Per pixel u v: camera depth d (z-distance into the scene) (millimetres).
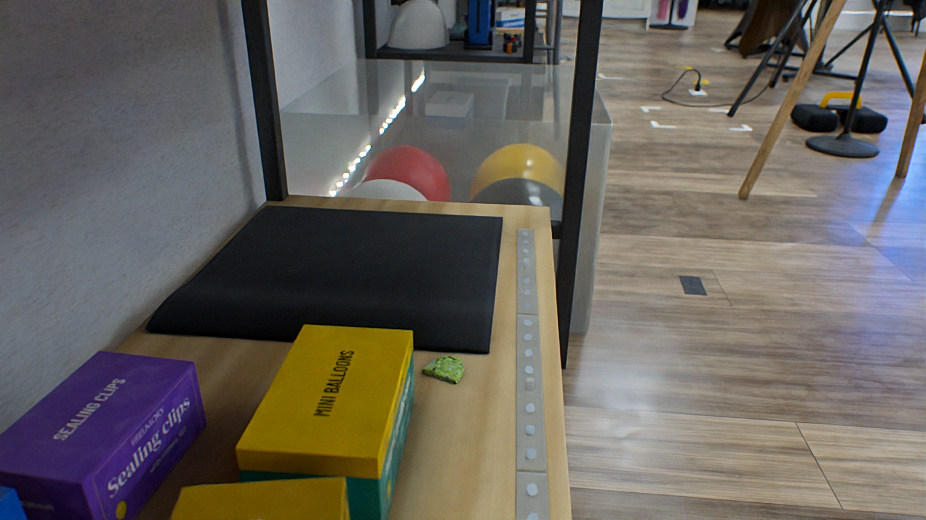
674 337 1267
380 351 549
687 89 3396
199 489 397
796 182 2100
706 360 1199
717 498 902
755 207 1896
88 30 661
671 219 1805
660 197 1959
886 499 905
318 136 1435
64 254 644
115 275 728
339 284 807
